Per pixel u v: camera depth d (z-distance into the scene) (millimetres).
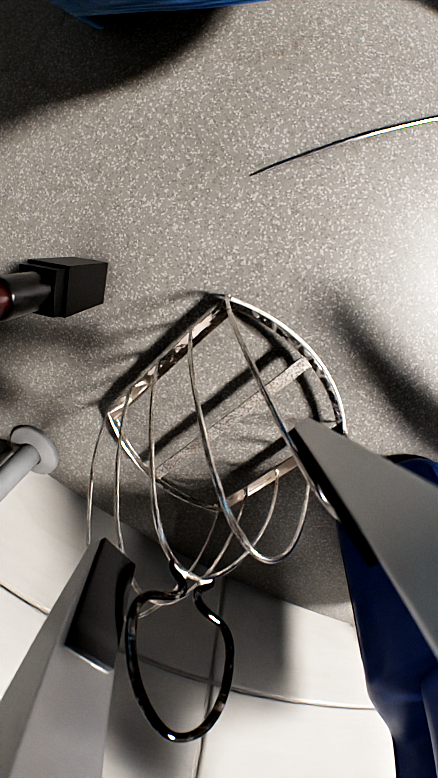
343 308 146
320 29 96
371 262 137
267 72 109
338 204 129
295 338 154
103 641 51
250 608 223
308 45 101
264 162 126
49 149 130
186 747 109
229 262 145
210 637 184
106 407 181
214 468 83
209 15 98
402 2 79
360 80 105
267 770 107
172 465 173
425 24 83
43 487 209
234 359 162
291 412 169
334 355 155
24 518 180
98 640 50
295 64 106
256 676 172
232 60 108
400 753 70
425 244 129
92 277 137
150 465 99
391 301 142
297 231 136
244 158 126
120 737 100
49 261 119
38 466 200
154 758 96
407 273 136
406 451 170
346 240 134
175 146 127
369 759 125
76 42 106
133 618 58
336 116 114
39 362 176
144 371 170
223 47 105
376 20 88
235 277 147
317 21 94
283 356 158
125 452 192
